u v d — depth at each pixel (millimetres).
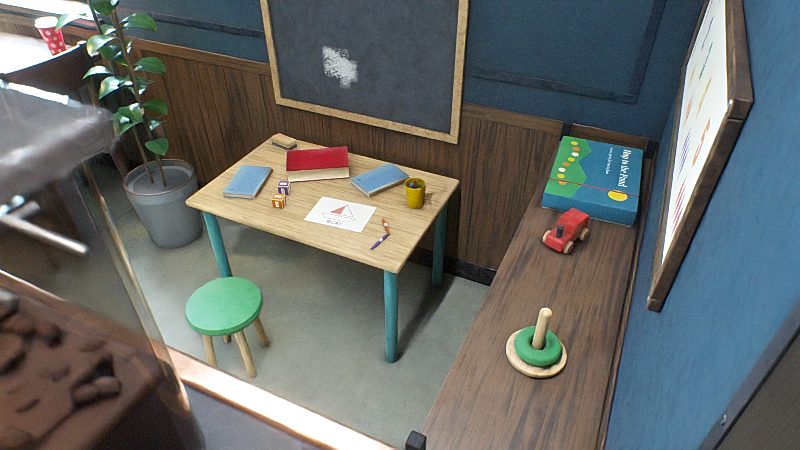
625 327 1049
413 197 1824
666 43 1477
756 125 483
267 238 2555
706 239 553
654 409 562
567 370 1017
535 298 1166
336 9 1846
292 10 1925
